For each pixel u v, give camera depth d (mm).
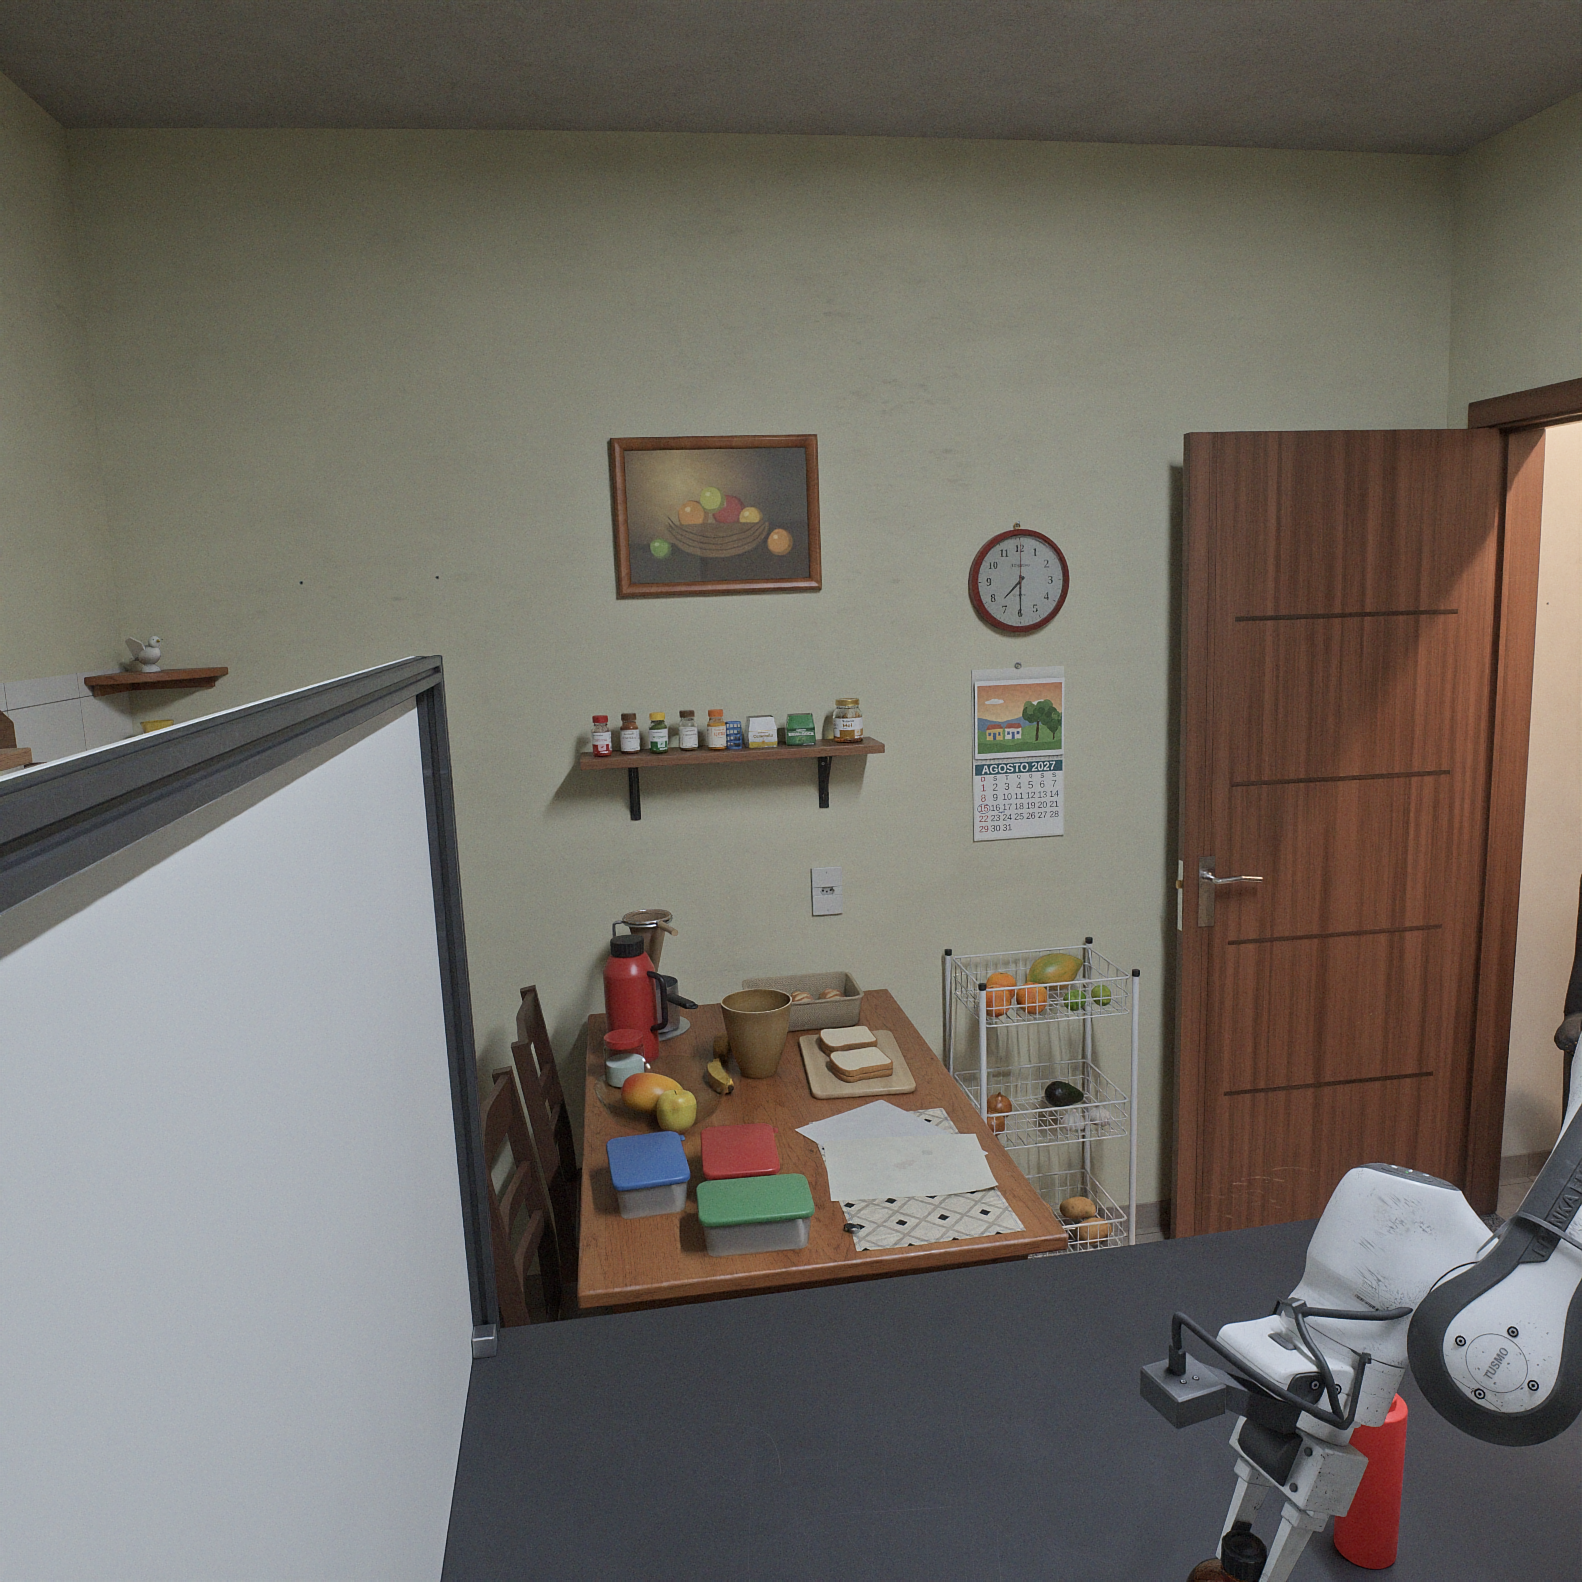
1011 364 2805
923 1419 1299
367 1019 957
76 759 440
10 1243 373
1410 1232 819
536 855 2808
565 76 2309
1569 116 2541
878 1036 2609
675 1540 1140
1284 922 2927
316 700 721
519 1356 1436
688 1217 1894
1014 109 2551
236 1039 618
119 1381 445
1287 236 2860
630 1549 1130
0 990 379
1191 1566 1083
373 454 2618
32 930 403
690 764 2831
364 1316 869
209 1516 527
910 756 2912
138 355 2514
